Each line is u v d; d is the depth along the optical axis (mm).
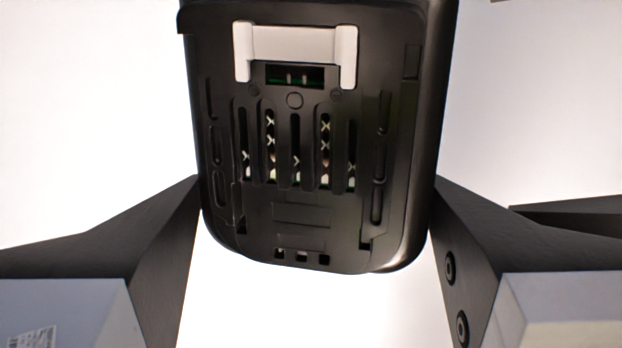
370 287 415
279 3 93
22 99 380
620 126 408
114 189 393
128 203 395
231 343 415
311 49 95
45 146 386
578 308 75
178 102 387
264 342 416
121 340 81
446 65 105
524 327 74
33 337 71
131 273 87
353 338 420
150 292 95
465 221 105
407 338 423
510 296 79
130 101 385
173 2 377
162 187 395
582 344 76
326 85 98
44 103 381
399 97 96
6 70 376
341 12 91
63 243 97
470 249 99
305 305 414
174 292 112
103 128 386
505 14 391
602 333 75
